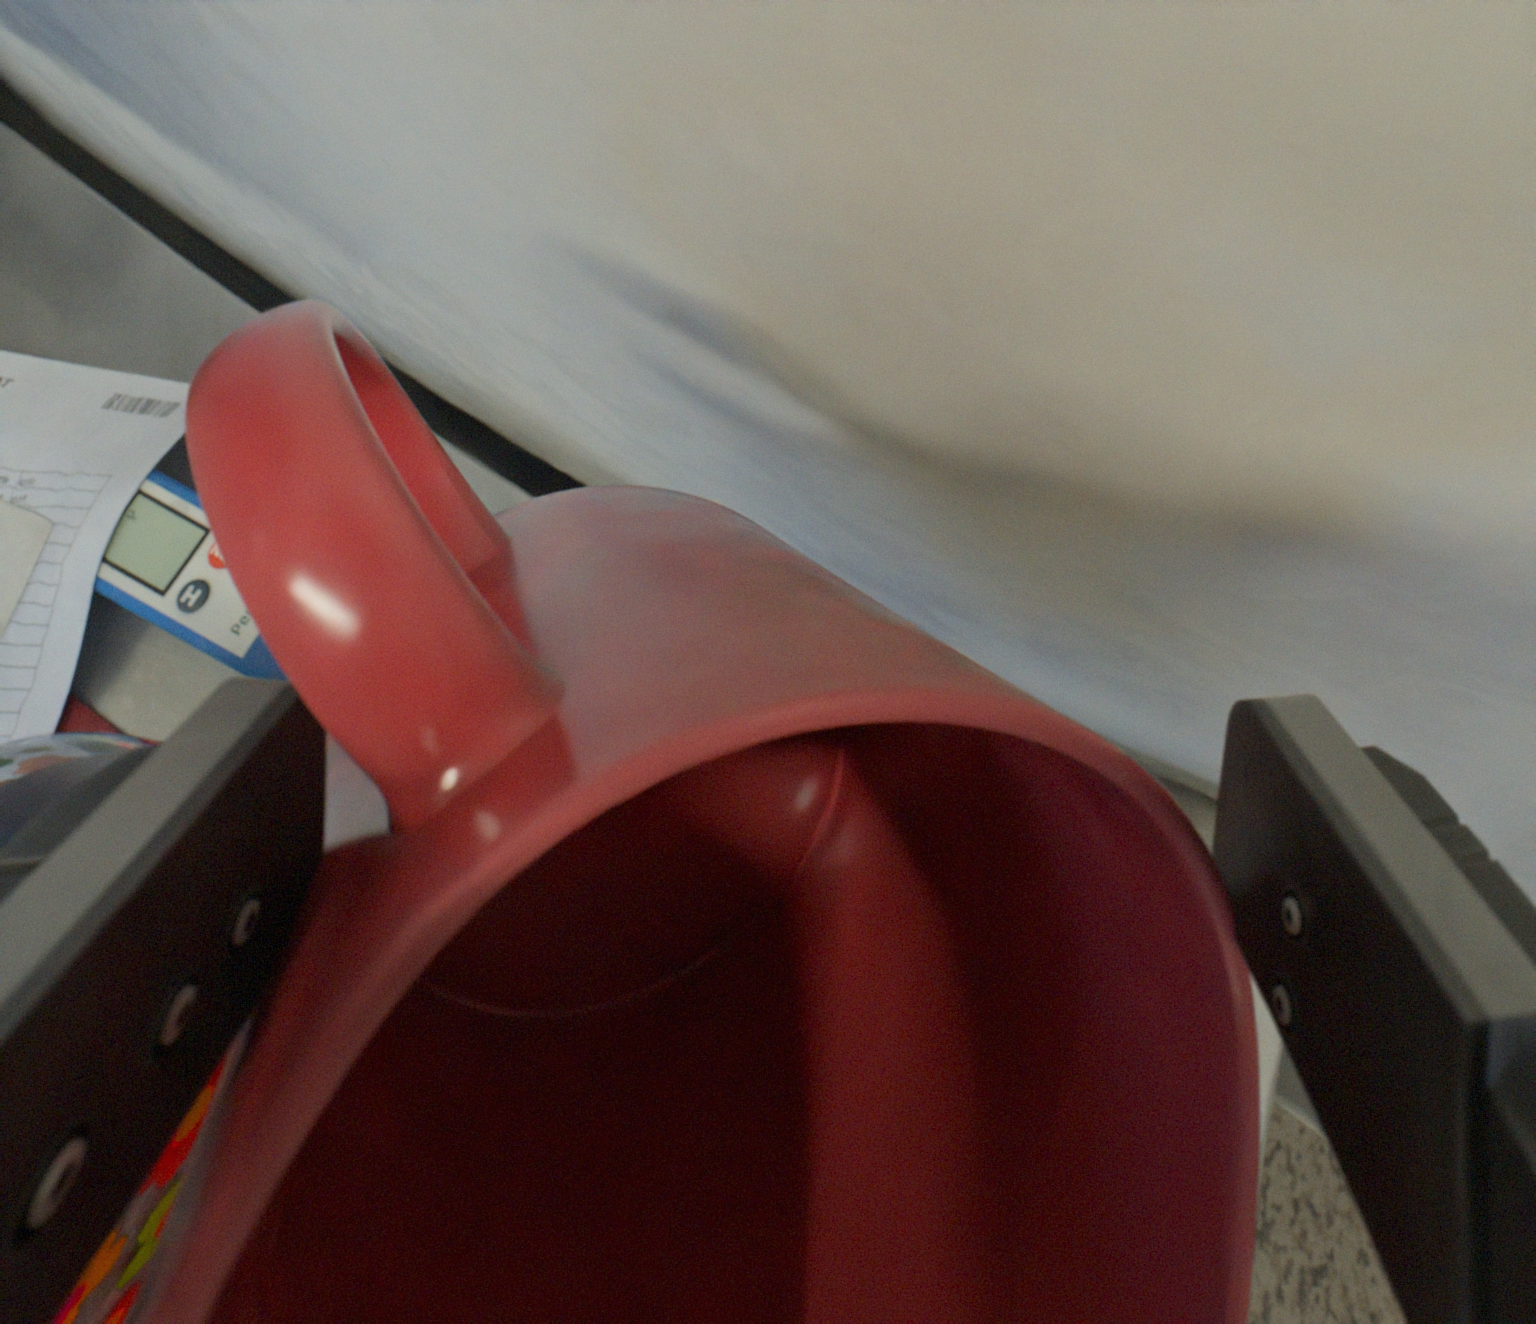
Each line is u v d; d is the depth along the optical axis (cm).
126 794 6.0
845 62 12.1
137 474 35.6
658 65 14.2
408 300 33.5
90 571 33.0
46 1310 5.2
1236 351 12.7
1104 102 10.6
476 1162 10.2
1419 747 21.2
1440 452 12.4
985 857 11.6
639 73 14.6
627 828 13.7
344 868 6.9
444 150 20.8
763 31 12.5
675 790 14.2
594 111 16.1
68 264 44.1
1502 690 17.0
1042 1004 9.9
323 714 6.6
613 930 13.2
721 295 19.0
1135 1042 8.8
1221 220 11.1
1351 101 9.2
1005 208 12.8
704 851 14.1
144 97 34.0
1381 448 12.9
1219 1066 7.9
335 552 6.9
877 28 11.4
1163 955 8.7
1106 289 13.0
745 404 23.1
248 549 6.8
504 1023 12.3
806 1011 12.2
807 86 12.8
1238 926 7.9
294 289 46.2
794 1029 12.0
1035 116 11.3
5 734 31.0
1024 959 10.4
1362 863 6.3
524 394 34.9
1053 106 11.0
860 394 19.4
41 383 39.4
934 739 12.9
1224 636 20.7
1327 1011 6.4
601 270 21.2
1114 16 9.8
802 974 12.8
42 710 31.3
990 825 11.6
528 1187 10.2
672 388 25.0
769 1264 9.4
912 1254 9.0
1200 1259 7.5
